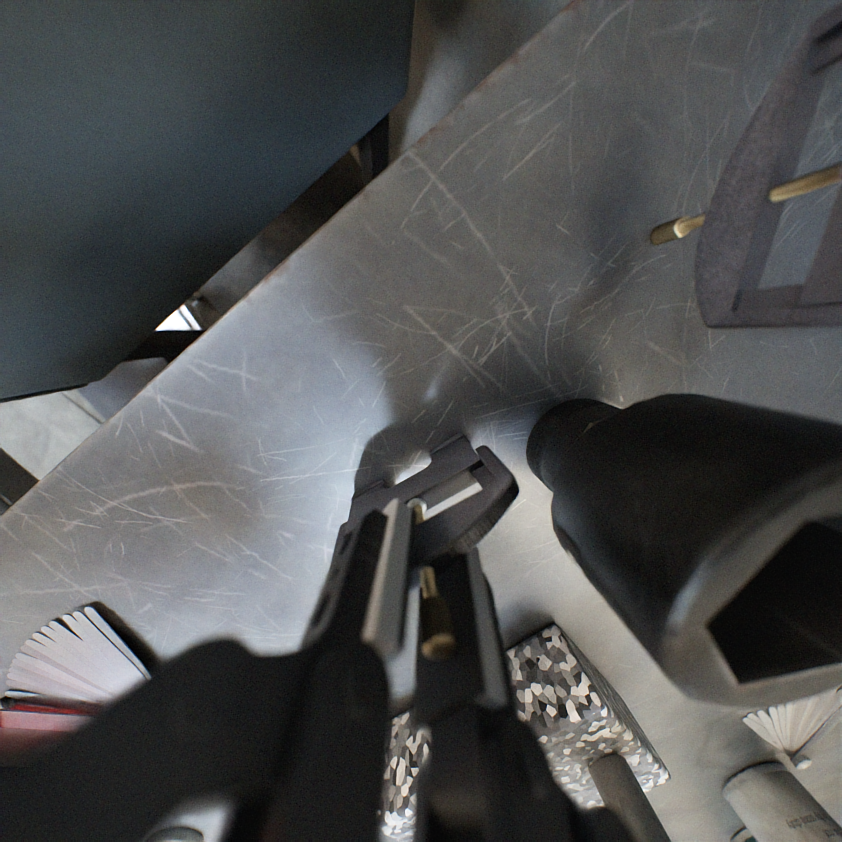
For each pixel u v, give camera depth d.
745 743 0.241
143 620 0.140
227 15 0.146
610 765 0.142
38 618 0.134
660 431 0.068
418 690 0.061
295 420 0.115
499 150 0.093
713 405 0.069
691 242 0.108
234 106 0.186
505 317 0.110
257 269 0.712
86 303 0.239
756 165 0.074
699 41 0.089
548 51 0.086
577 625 0.172
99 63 0.129
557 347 0.116
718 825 0.292
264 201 0.283
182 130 0.177
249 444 0.117
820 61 0.064
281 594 0.143
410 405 0.118
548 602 0.163
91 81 0.133
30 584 0.128
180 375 0.106
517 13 0.232
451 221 0.098
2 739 0.158
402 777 0.156
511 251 0.103
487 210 0.098
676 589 0.051
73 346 0.271
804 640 0.067
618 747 0.144
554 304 0.110
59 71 0.123
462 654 0.056
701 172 0.100
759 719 0.227
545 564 0.153
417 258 0.101
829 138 0.101
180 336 0.484
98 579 0.131
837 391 0.135
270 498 0.125
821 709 0.223
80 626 0.135
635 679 0.196
